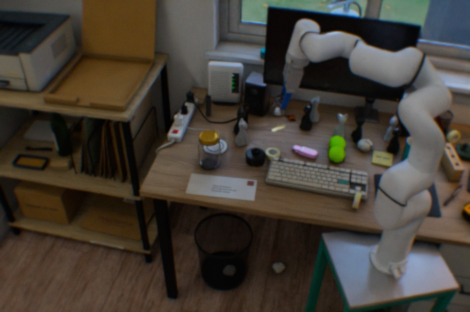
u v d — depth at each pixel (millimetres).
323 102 2121
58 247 2401
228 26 2092
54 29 1871
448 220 1590
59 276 2266
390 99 1786
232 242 2455
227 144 1878
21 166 2147
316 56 1344
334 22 1636
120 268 2316
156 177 1730
